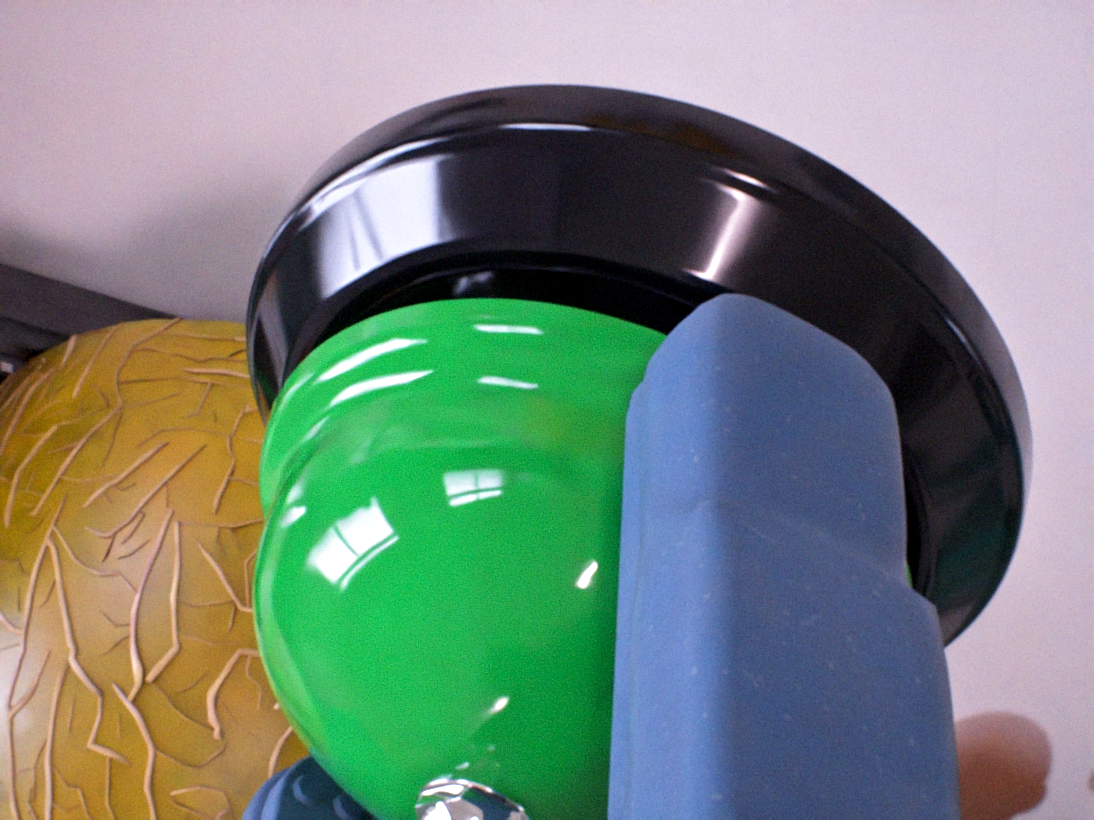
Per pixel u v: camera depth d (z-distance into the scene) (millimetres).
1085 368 339
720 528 129
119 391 328
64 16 340
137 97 346
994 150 319
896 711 127
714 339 144
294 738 302
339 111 340
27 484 323
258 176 351
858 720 124
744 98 323
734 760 116
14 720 308
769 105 323
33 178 361
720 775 115
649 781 120
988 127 317
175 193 357
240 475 315
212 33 336
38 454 326
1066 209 322
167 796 301
